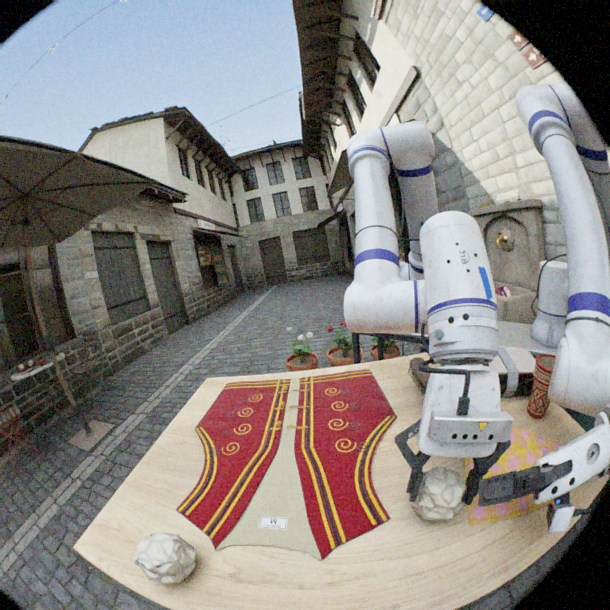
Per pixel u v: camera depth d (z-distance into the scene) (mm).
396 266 392
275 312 5003
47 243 1828
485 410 156
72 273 2404
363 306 382
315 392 547
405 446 211
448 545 117
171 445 433
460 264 198
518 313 828
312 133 6683
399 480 251
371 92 2242
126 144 4835
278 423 438
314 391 552
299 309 4844
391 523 188
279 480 313
